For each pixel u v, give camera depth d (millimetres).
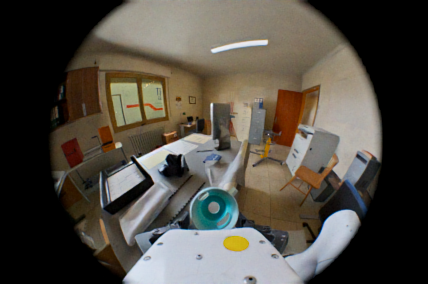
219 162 522
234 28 744
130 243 82
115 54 587
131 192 227
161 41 880
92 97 484
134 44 665
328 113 871
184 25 639
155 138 2097
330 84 661
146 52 1040
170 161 458
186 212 108
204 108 3952
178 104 2643
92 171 699
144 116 1722
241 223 83
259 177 1424
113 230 91
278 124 2603
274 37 734
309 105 3343
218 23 657
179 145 768
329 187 541
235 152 653
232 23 639
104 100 806
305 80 1543
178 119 2806
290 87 2032
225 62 1998
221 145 672
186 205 259
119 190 242
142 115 1668
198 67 2303
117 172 344
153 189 240
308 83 1426
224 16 512
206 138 951
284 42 757
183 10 351
